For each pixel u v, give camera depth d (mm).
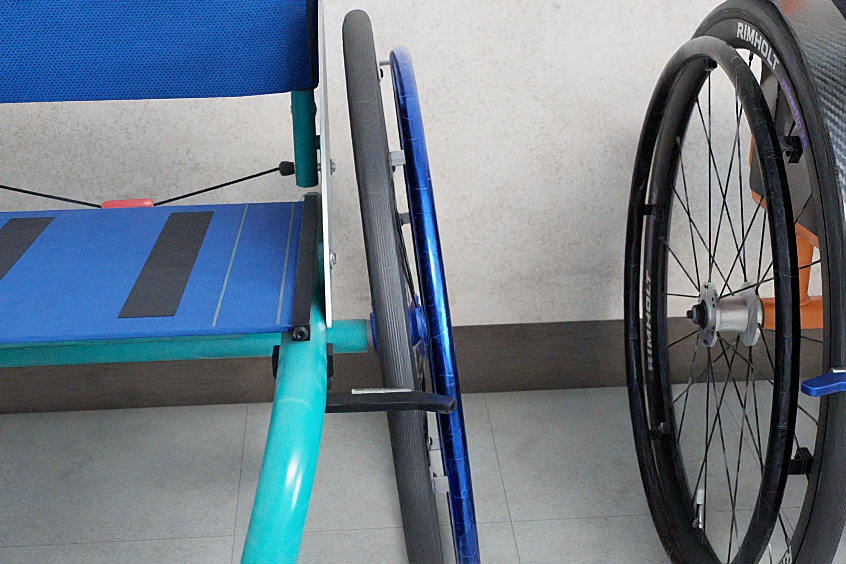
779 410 968
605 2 1445
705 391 1658
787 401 964
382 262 911
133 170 1495
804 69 1001
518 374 1651
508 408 1626
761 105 1023
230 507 1444
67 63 1106
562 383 1662
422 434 921
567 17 1450
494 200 1543
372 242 916
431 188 972
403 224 1419
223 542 1388
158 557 1366
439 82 1473
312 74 1144
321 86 953
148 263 980
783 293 960
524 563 1351
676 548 1275
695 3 1453
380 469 1508
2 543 1390
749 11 1115
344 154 1504
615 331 1633
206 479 1493
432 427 1588
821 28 1005
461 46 1456
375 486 1478
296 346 817
